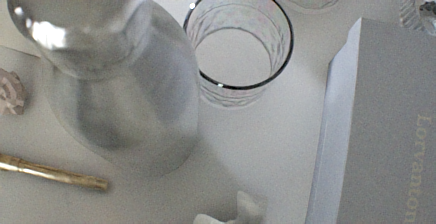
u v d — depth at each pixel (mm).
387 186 308
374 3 459
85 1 127
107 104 186
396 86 326
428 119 320
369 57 332
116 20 132
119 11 131
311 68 440
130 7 133
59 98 195
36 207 405
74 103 189
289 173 416
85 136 213
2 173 412
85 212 405
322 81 437
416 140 316
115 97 183
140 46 169
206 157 419
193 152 420
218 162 418
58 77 181
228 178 414
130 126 202
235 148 421
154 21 184
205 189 412
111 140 212
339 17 454
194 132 328
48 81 195
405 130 318
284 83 436
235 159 419
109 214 405
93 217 404
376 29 337
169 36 196
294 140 423
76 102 188
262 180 414
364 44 334
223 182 414
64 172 403
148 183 412
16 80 408
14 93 404
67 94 186
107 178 413
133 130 206
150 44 179
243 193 378
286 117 429
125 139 212
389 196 307
